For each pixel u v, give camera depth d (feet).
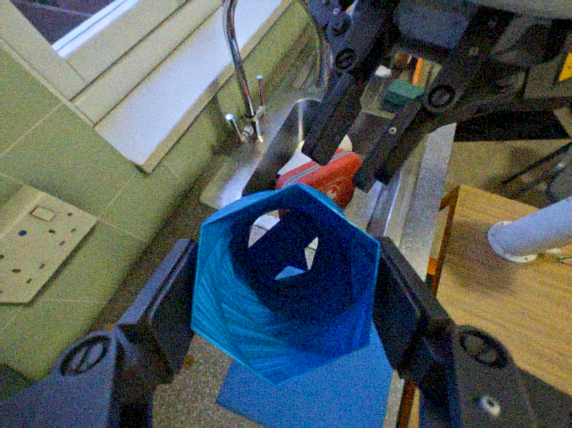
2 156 0.849
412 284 0.211
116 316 1.509
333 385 1.269
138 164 1.336
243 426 1.220
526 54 0.317
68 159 1.045
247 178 1.908
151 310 0.193
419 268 1.509
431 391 0.191
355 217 2.297
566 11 0.205
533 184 3.644
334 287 0.372
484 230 2.123
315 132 0.341
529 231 1.750
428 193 1.742
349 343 0.260
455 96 0.271
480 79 0.274
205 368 1.347
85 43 1.334
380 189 2.402
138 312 0.186
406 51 0.369
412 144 0.308
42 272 1.008
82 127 1.051
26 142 0.895
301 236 0.629
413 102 0.283
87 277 1.344
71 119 1.002
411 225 1.641
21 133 0.873
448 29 0.302
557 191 3.264
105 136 1.448
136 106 1.553
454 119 0.313
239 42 1.803
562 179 3.252
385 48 0.359
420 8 0.297
